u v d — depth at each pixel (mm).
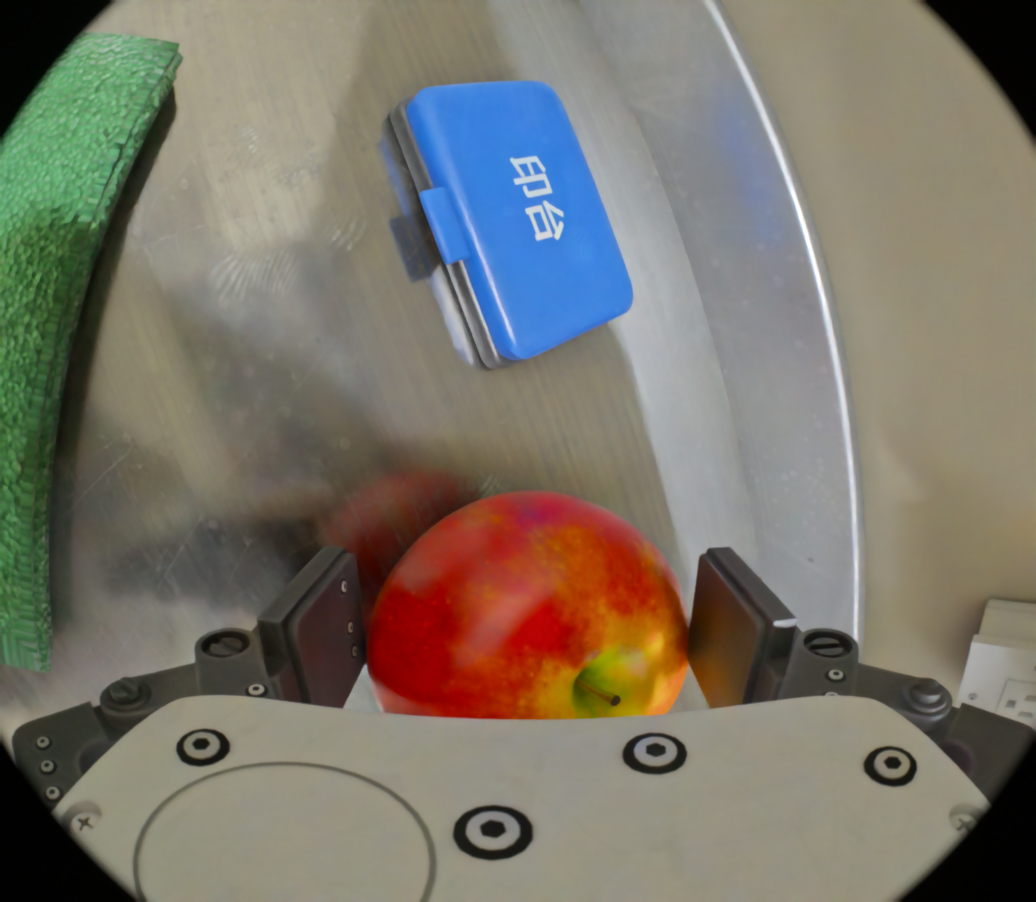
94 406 97
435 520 153
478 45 153
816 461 212
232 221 114
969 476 168
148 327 104
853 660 68
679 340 215
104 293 96
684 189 202
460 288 150
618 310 171
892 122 133
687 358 218
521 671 97
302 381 129
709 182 191
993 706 148
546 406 175
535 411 172
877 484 211
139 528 104
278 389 125
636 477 201
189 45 97
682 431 217
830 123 154
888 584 223
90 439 96
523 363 169
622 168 194
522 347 149
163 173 101
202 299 112
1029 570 149
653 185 205
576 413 182
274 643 82
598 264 167
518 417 168
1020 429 140
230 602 118
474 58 152
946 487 180
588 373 185
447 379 154
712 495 232
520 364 168
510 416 167
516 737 50
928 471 185
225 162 111
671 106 184
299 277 127
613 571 108
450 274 151
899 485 201
